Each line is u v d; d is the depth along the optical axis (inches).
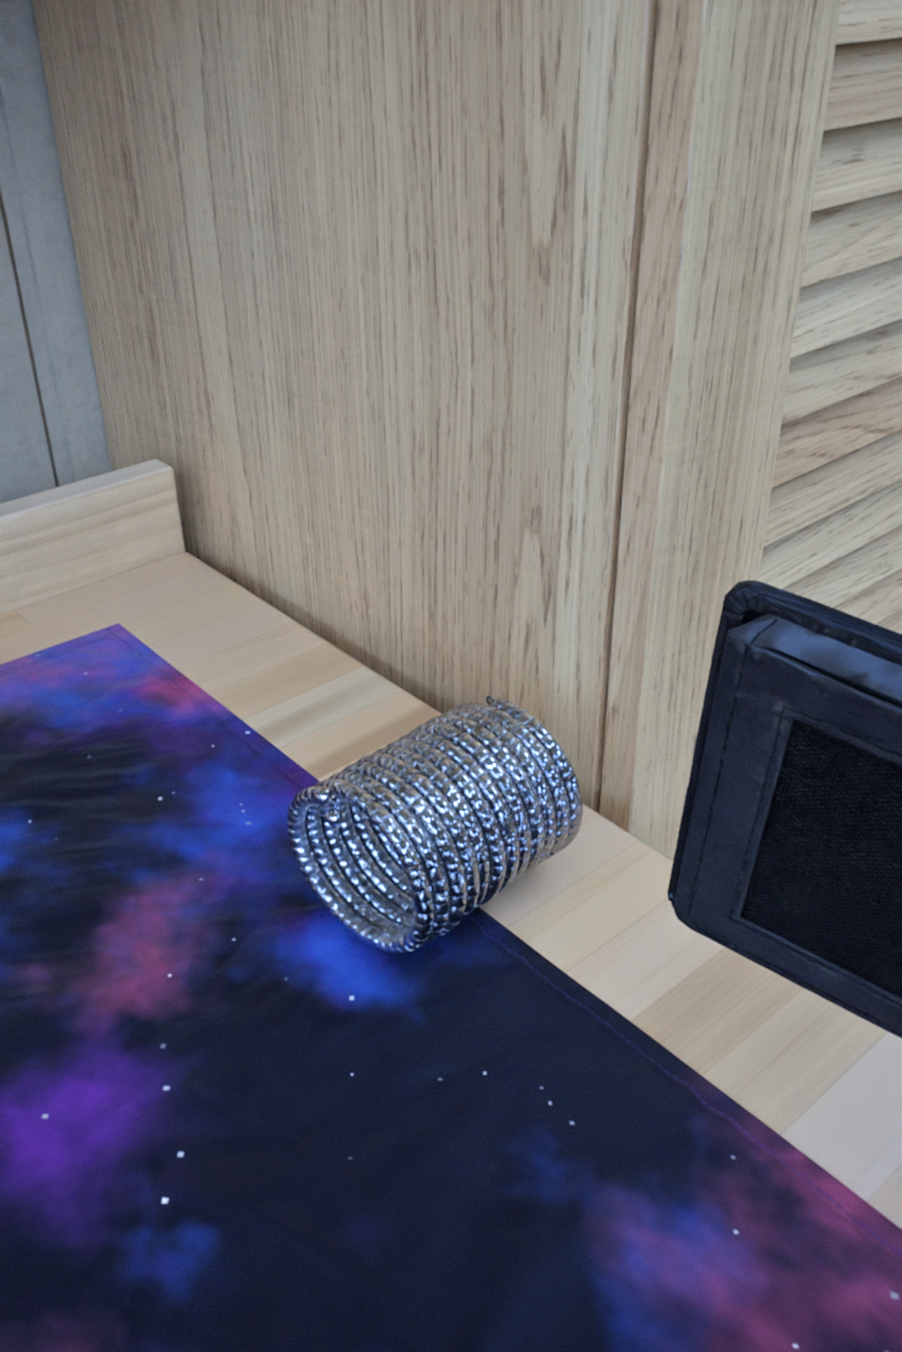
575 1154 13.61
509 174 16.39
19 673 22.50
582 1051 14.85
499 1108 14.15
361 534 22.44
